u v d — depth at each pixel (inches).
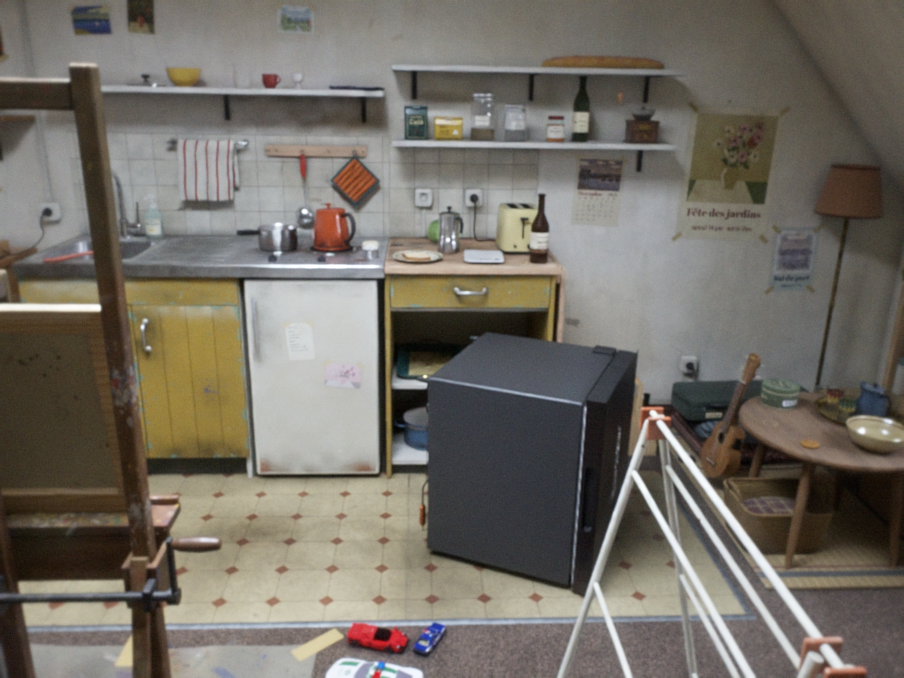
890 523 100.27
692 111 129.01
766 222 135.59
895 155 126.47
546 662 83.84
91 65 39.43
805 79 128.32
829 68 124.43
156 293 111.41
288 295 112.19
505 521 96.20
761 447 109.84
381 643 84.66
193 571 98.38
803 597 95.53
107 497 51.08
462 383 93.16
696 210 134.33
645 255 136.50
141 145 126.32
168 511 51.85
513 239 119.10
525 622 90.05
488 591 95.50
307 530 107.97
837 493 113.89
